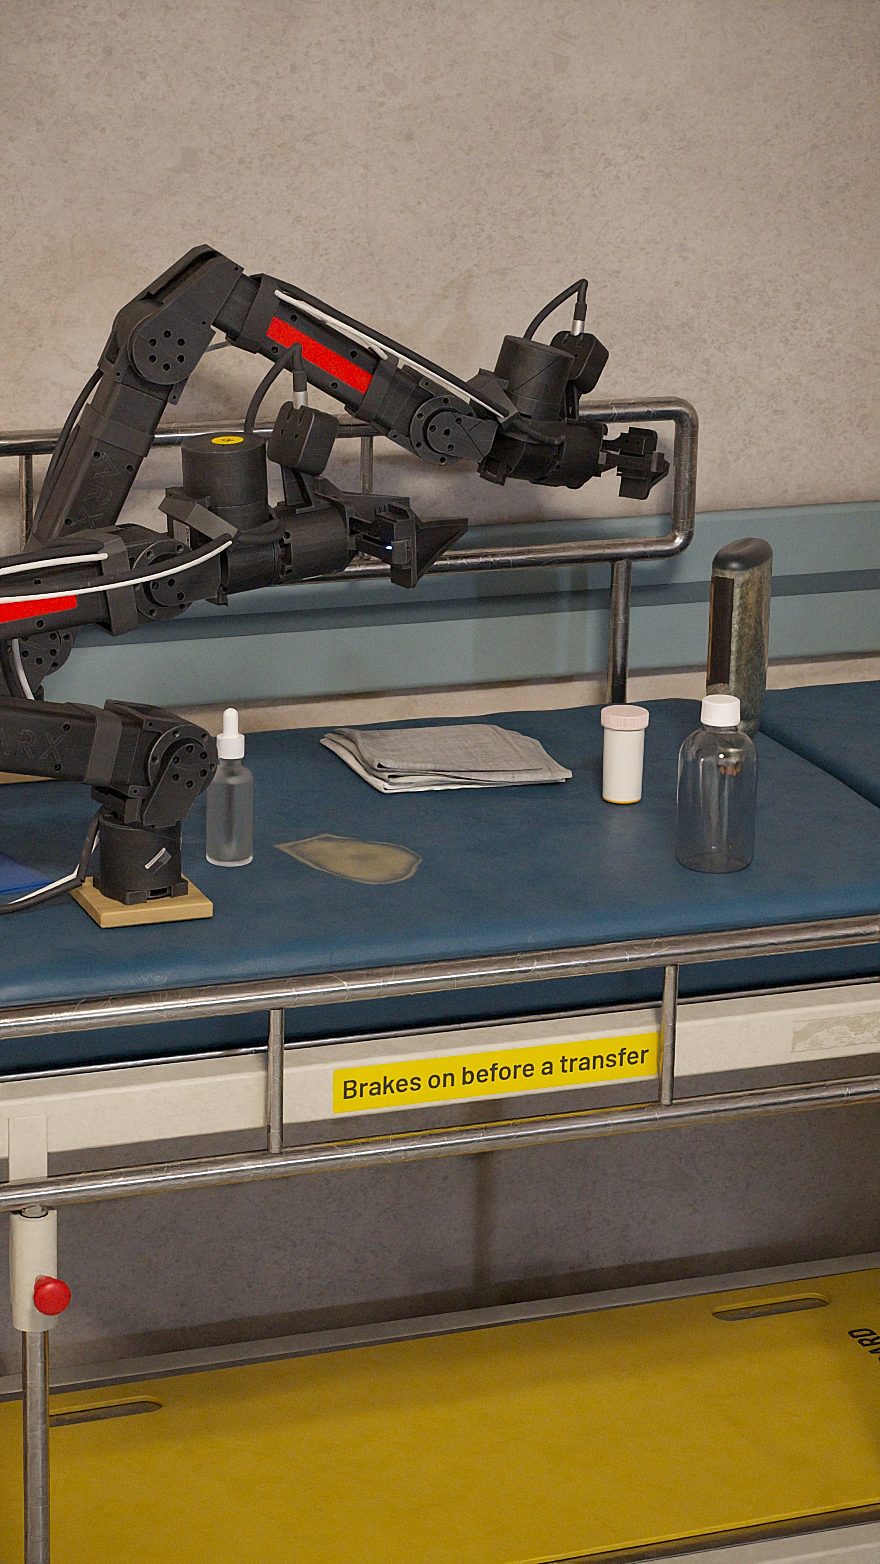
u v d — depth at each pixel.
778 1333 3.512
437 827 3.061
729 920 2.902
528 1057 2.829
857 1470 3.251
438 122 3.405
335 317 3.087
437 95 3.398
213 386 3.398
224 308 3.101
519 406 3.193
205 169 3.339
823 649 3.676
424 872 2.948
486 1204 3.739
